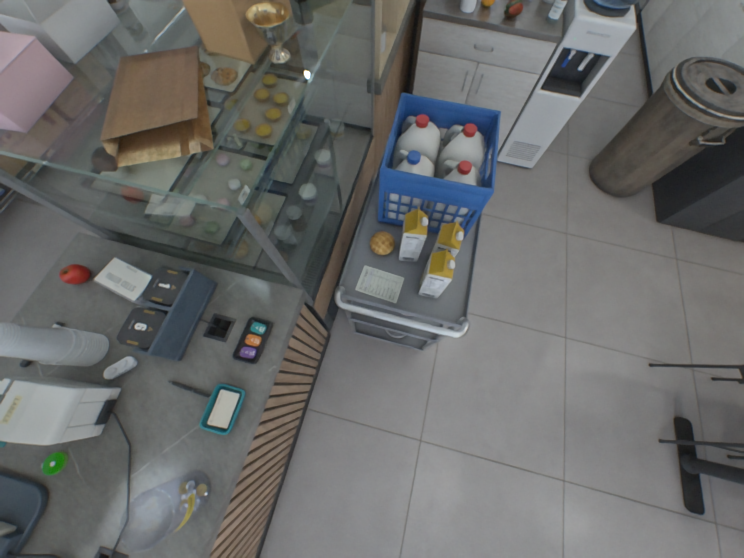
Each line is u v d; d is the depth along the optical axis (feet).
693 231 6.906
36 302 2.714
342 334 5.677
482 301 6.044
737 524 4.768
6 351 1.924
